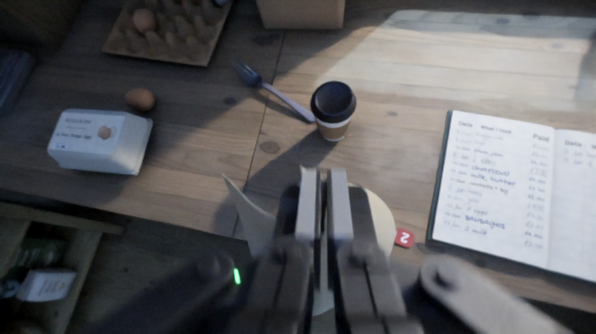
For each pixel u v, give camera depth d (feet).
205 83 1.978
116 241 4.855
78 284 4.190
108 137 1.651
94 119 1.703
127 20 2.204
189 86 1.987
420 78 1.774
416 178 1.594
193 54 2.039
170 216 1.719
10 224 3.358
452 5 1.904
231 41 2.058
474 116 1.622
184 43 2.061
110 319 0.204
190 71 2.026
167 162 1.832
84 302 4.615
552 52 1.710
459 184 1.522
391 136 1.686
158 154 1.858
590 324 3.668
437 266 0.226
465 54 1.782
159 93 2.004
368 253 0.235
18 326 3.797
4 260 3.229
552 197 1.453
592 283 1.334
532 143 1.528
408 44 1.858
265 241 0.608
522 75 1.692
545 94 1.640
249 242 0.723
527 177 1.480
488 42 1.786
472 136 1.589
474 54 1.774
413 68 1.801
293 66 1.923
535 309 3.789
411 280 0.236
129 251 4.772
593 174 1.444
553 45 1.723
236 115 1.867
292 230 0.293
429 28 1.873
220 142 1.824
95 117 1.707
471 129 1.602
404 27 1.901
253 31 2.059
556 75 1.665
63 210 4.982
